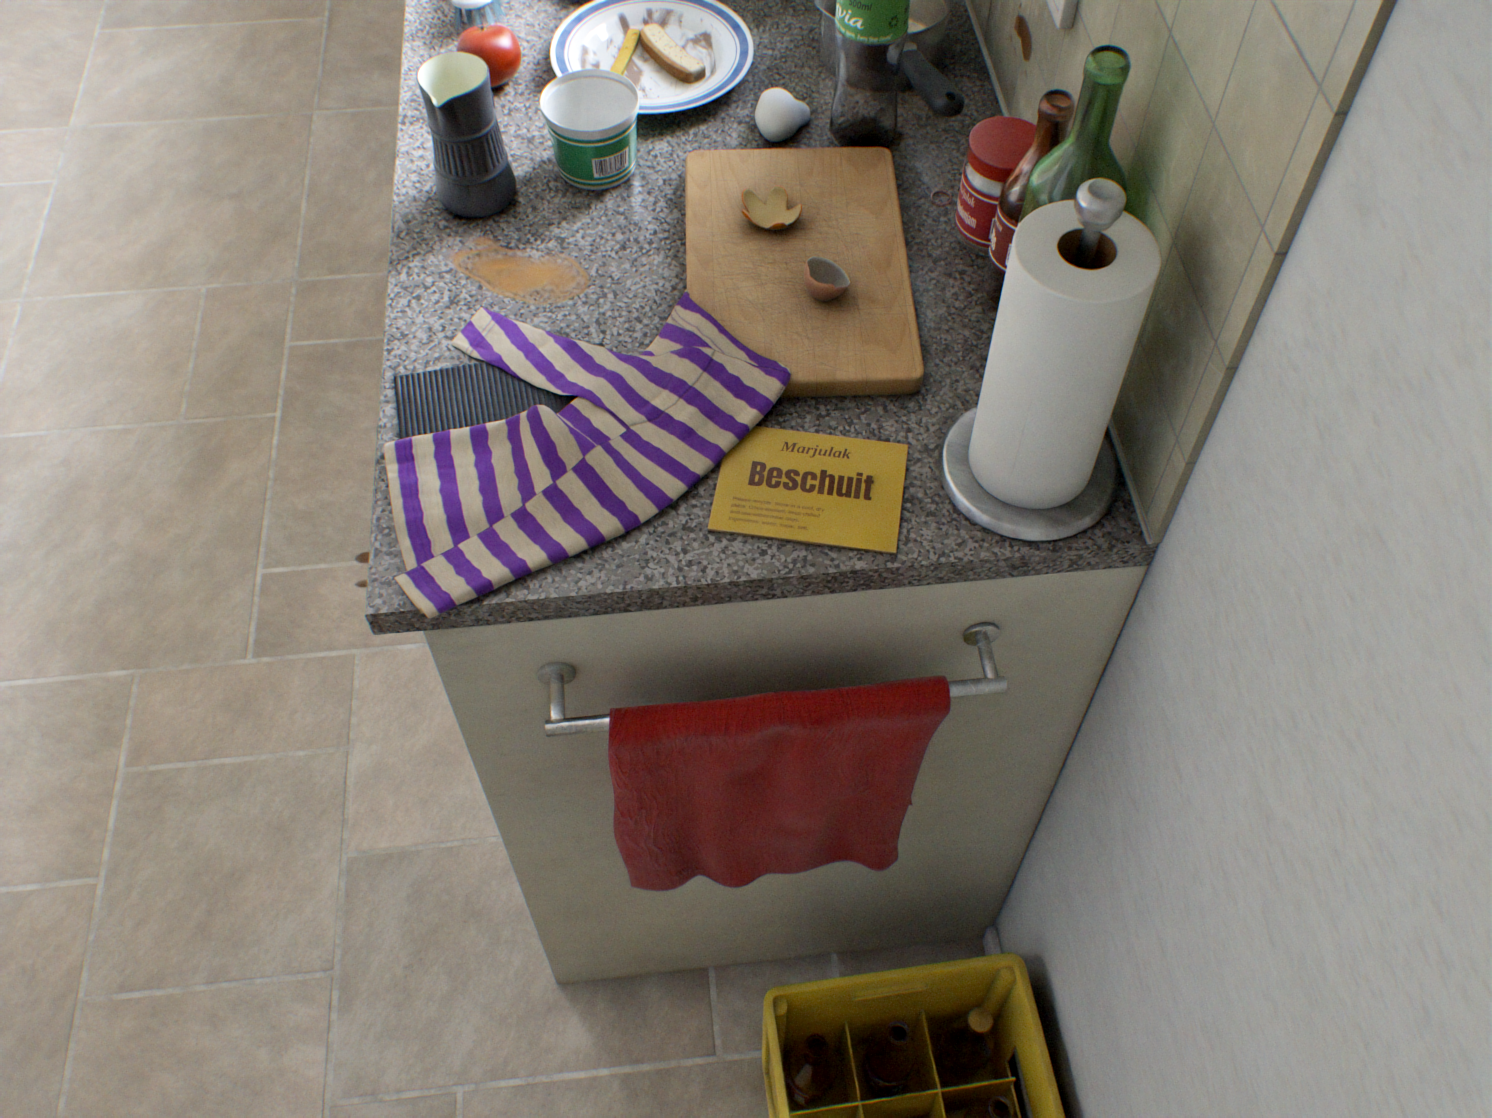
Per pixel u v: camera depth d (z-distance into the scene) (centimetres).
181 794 191.3
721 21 140.9
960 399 113.9
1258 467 87.3
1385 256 70.2
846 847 134.8
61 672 202.3
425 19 143.7
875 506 106.9
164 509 219.7
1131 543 105.5
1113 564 107.4
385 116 277.2
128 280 249.5
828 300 117.3
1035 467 101.5
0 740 195.8
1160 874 112.4
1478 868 66.7
